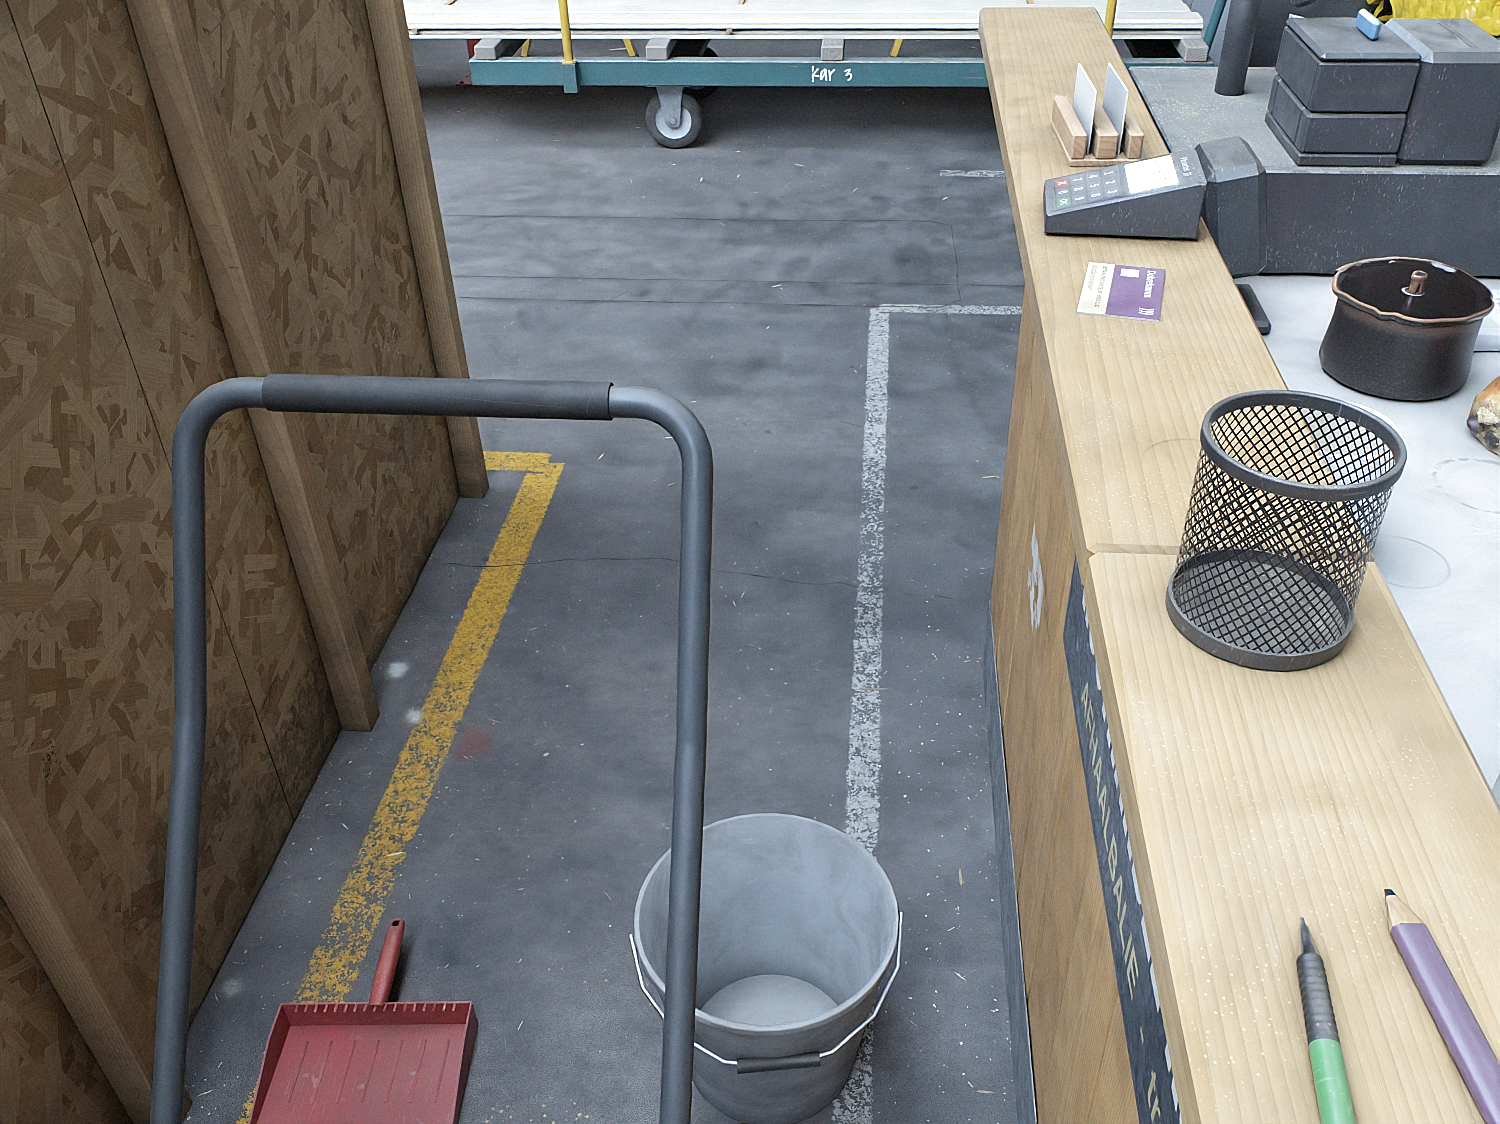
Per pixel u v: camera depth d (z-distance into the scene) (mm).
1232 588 549
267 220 1756
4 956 1268
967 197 3934
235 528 1698
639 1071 1567
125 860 1471
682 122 4309
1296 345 1157
